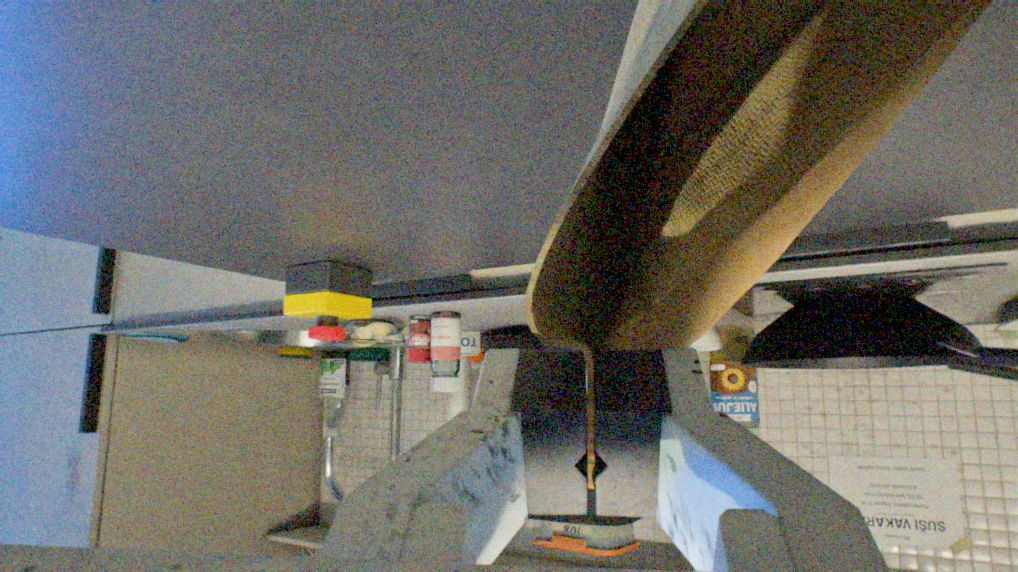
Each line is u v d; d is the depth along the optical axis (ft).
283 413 5.613
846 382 3.839
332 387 5.622
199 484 4.900
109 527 4.329
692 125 0.298
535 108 1.100
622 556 4.369
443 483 0.238
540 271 0.279
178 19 0.840
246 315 3.601
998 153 1.279
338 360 5.652
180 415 4.822
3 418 5.086
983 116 1.113
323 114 1.124
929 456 3.574
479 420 0.268
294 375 5.749
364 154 1.309
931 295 2.526
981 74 0.970
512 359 0.309
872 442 3.725
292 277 2.385
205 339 4.809
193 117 1.136
